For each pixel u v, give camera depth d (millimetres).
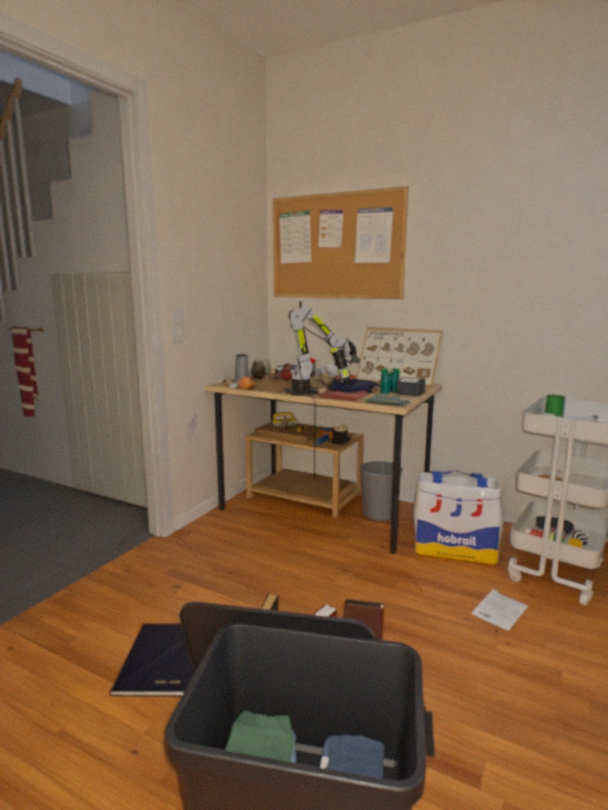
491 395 2773
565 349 2559
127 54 2146
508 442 2779
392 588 2221
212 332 2846
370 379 2861
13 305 3249
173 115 2412
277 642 1409
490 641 1889
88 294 2879
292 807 1046
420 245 2793
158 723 1531
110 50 2071
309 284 3143
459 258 2711
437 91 2602
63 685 1676
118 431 2987
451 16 2507
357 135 2836
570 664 1775
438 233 2736
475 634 1927
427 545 2472
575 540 2210
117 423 2977
